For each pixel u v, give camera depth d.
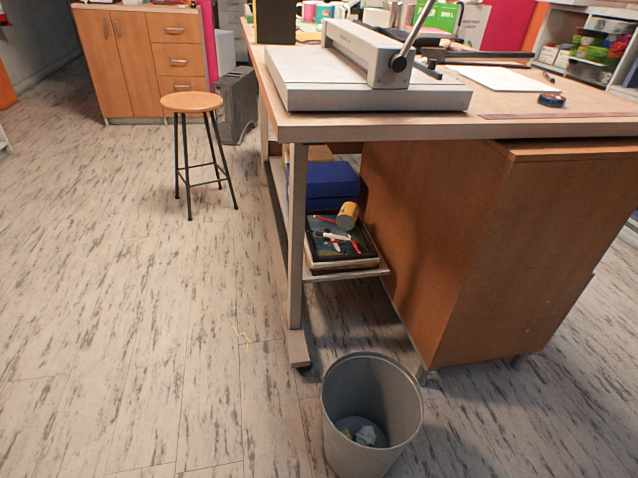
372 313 1.569
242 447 1.098
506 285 1.008
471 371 1.363
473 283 0.972
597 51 2.158
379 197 1.501
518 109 0.846
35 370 1.259
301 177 0.968
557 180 0.814
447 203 1.012
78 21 2.647
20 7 3.851
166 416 1.160
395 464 1.086
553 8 2.499
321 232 1.383
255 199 2.284
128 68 2.887
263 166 2.123
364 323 1.521
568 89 1.054
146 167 2.548
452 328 1.080
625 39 2.045
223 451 1.086
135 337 1.395
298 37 1.451
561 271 1.023
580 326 1.580
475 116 0.780
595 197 0.872
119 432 1.111
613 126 0.819
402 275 1.337
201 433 1.124
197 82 3.051
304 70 0.802
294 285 1.201
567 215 0.890
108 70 2.867
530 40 3.465
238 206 2.205
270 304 1.575
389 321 1.538
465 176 0.922
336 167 1.652
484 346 1.182
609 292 1.772
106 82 2.913
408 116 0.751
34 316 1.446
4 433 1.088
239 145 2.961
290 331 1.328
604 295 1.752
